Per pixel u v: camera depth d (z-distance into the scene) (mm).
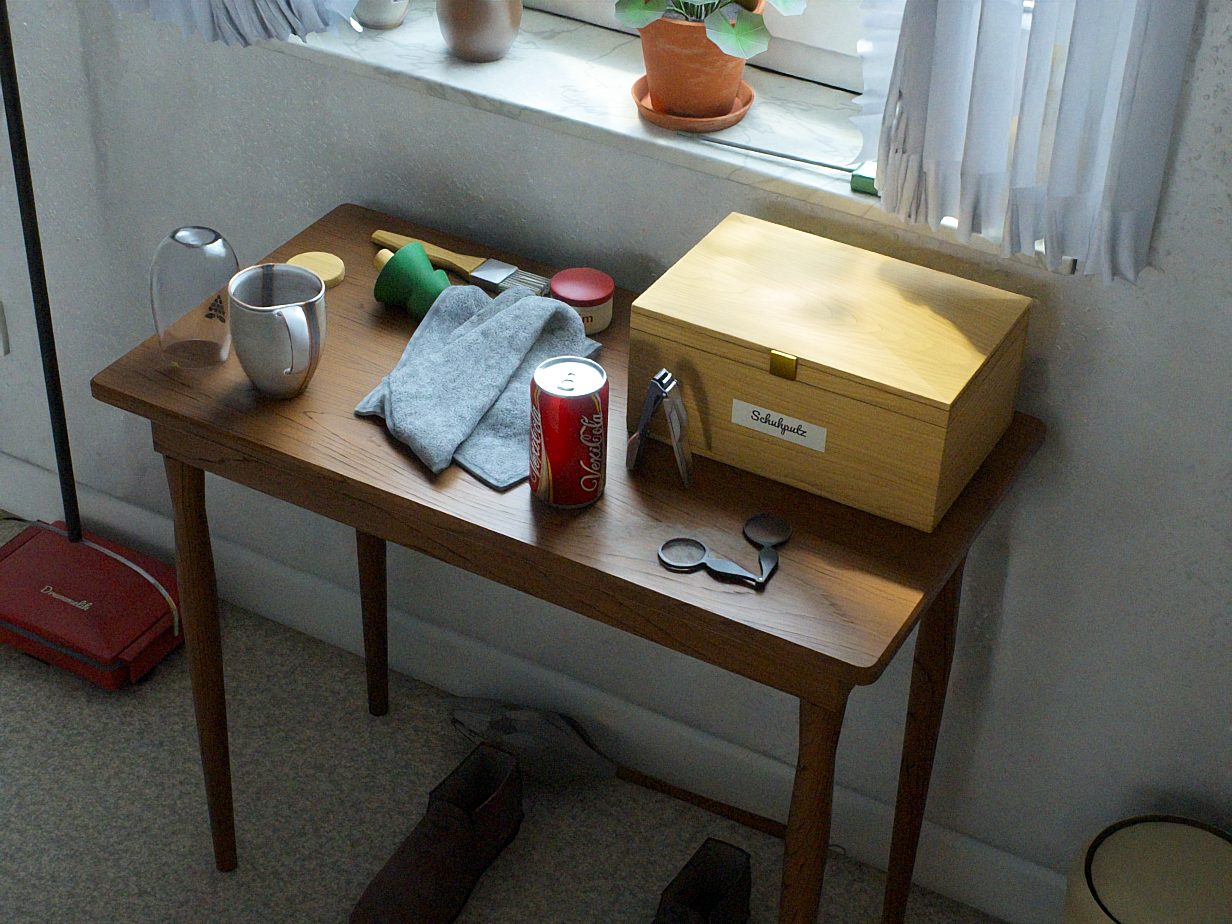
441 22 2168
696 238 2098
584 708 2506
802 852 1865
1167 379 1915
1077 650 2119
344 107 2240
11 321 2699
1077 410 1979
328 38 2224
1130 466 1981
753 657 1774
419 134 2207
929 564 1782
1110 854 2036
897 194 1890
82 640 2577
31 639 2602
